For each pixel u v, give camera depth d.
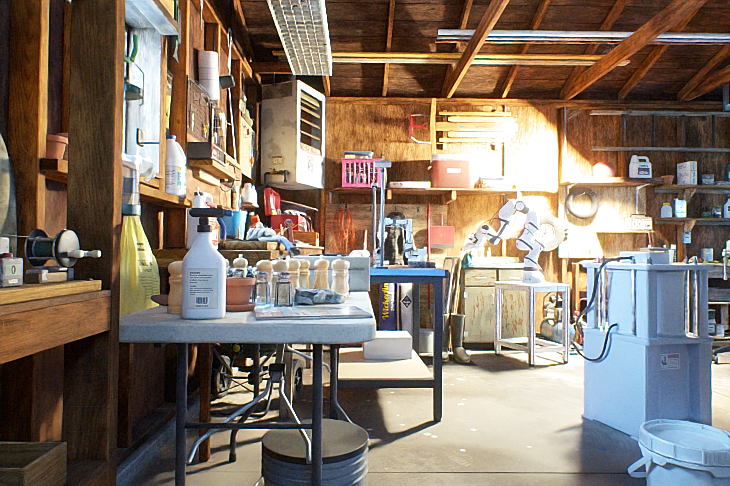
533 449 2.291
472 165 4.752
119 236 0.984
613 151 5.167
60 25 1.684
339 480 1.311
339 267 1.619
